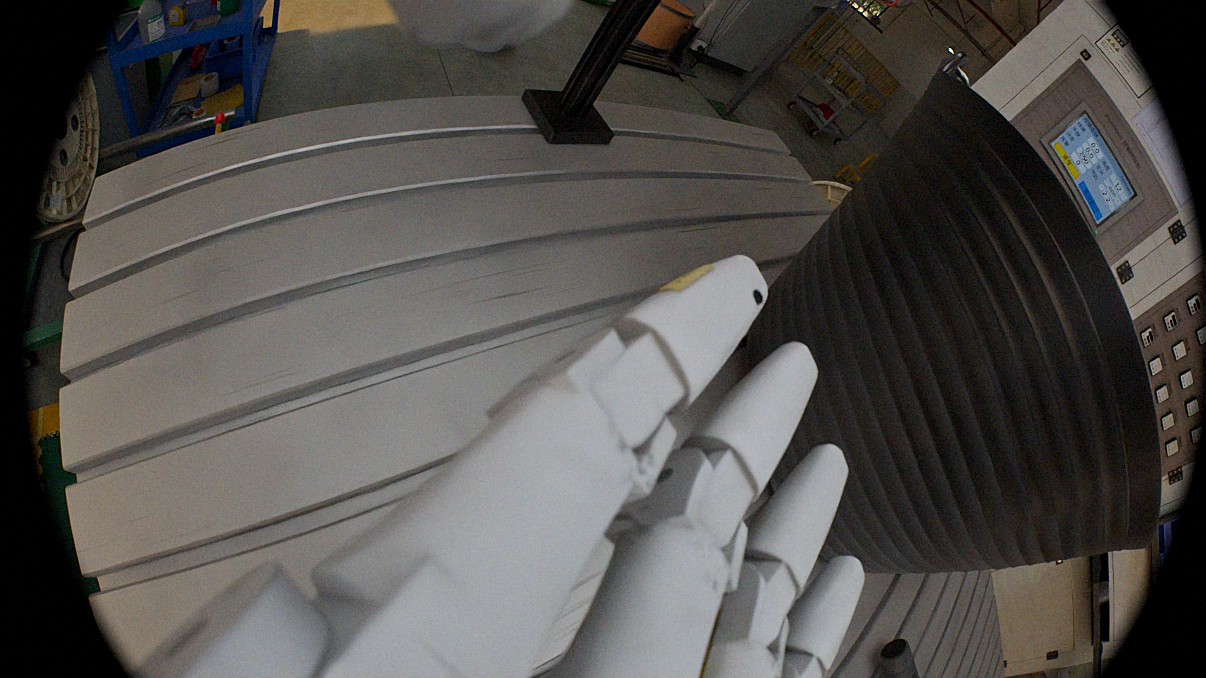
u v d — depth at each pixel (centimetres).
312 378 15.9
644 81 222.7
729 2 248.6
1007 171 10.0
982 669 29.7
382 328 18.6
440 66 149.1
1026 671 69.4
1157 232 38.5
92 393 8.1
